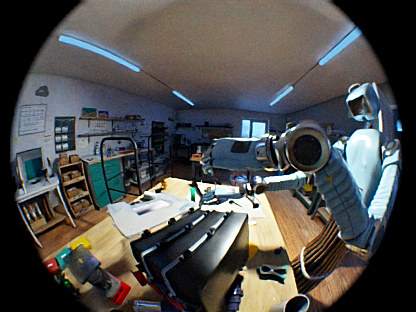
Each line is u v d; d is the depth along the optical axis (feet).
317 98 5.115
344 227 0.176
